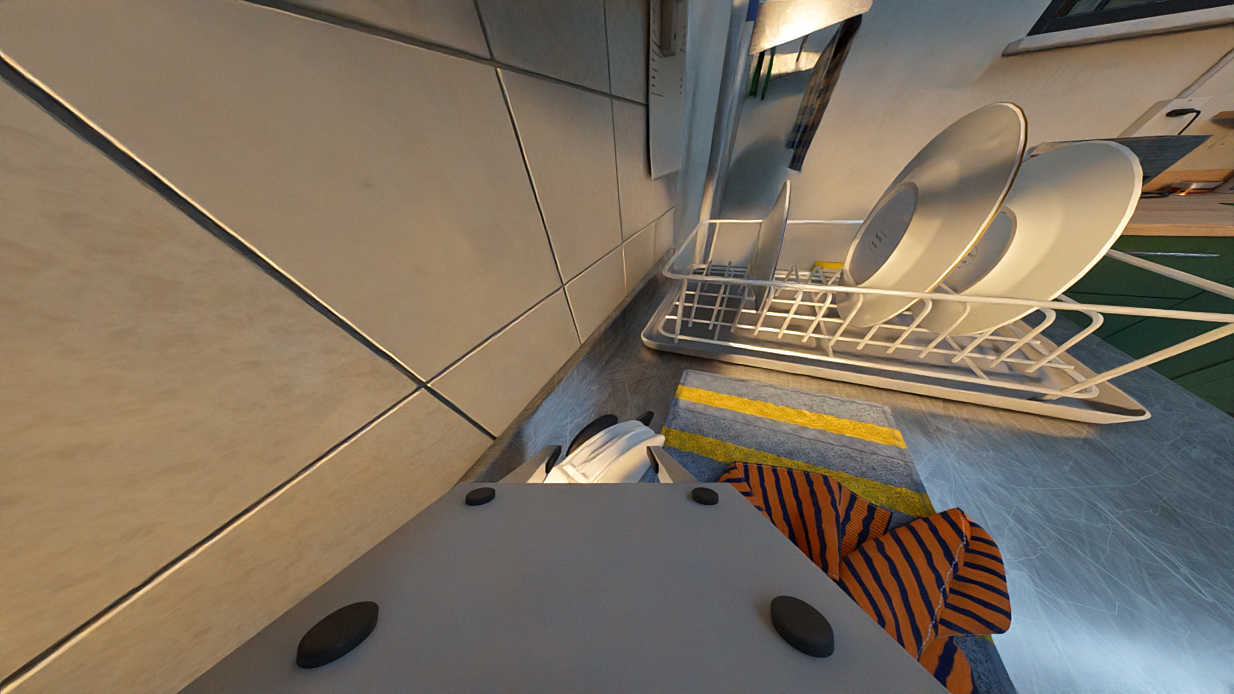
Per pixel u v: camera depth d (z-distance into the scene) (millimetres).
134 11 56
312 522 110
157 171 63
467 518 50
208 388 77
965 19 825
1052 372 279
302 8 76
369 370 114
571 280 246
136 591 77
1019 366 292
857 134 1087
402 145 103
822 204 1306
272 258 82
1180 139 745
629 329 410
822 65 716
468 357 160
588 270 268
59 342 58
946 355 314
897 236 245
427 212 118
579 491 62
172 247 67
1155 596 150
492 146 137
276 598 106
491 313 167
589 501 57
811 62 958
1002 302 196
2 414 55
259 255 80
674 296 482
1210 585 152
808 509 182
